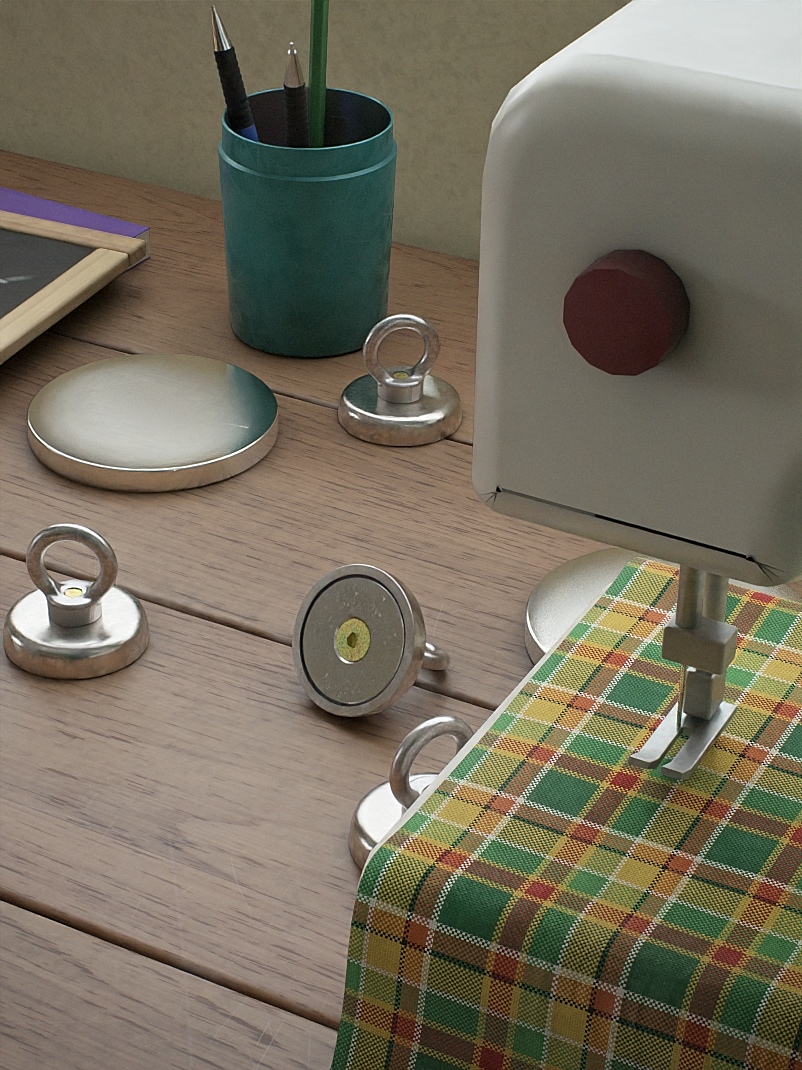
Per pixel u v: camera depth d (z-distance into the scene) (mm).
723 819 620
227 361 1023
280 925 709
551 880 599
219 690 813
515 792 628
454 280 1096
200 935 705
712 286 521
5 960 694
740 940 581
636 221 523
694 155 510
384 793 747
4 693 810
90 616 825
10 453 951
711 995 565
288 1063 660
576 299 525
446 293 1084
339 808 758
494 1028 593
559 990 581
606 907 590
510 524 910
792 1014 558
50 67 1213
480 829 616
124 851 738
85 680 817
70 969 691
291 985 687
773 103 505
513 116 530
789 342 518
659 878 600
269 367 1019
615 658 682
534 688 670
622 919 585
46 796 761
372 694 788
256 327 1025
